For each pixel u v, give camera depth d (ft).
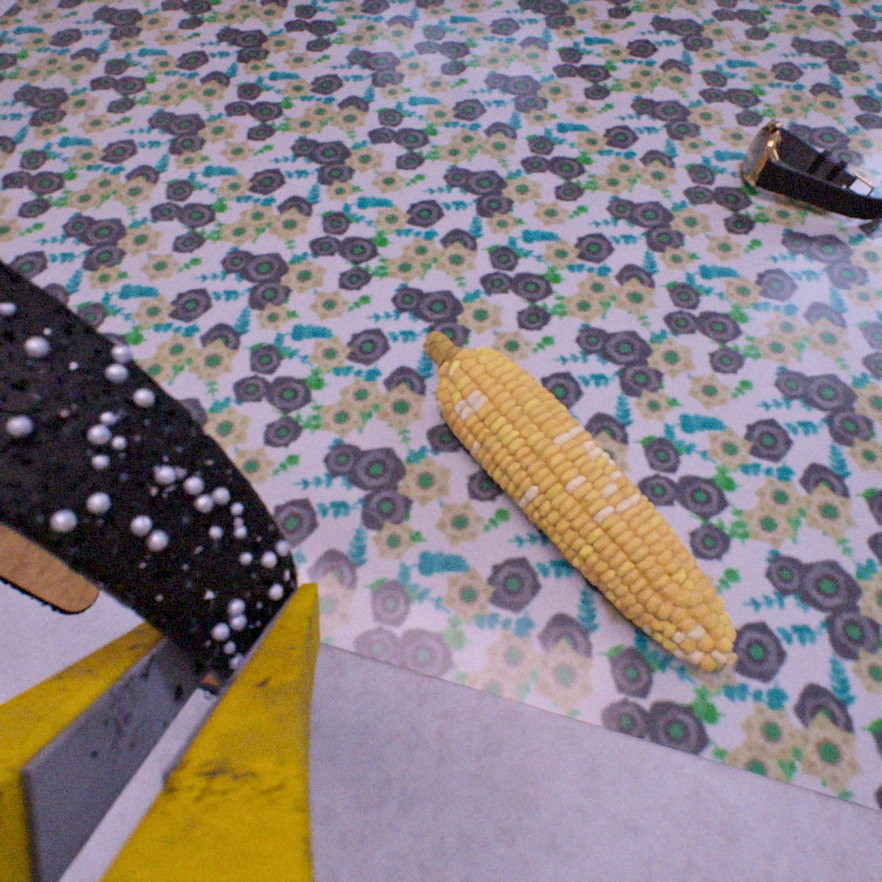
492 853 0.794
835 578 0.958
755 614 0.932
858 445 1.066
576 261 1.265
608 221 1.318
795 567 0.966
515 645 0.911
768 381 1.128
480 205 1.341
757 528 0.996
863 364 1.146
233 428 1.082
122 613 0.937
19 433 0.288
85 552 0.304
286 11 1.692
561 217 1.324
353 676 0.895
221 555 0.363
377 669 0.899
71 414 0.307
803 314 1.201
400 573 0.961
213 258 1.268
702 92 1.526
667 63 1.581
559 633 0.919
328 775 0.836
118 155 1.416
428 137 1.446
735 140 1.441
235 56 1.595
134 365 0.336
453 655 0.904
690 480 1.036
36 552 0.666
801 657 0.903
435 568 0.965
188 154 1.418
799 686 0.884
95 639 0.919
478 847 0.797
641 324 1.189
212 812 0.220
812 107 1.498
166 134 1.451
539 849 0.796
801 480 1.036
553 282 1.239
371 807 0.818
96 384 0.319
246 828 0.212
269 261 1.265
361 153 1.420
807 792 0.826
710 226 1.311
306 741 0.271
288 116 1.482
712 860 0.791
